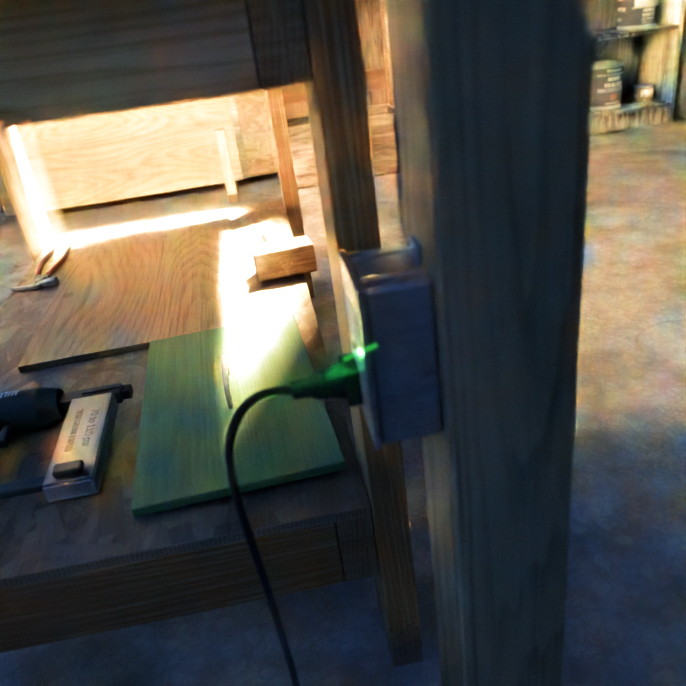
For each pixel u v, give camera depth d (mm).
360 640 857
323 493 720
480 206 371
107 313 1209
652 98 3110
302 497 719
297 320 1112
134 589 698
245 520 503
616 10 3128
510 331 411
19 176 1585
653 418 1185
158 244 1535
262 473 725
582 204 380
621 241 1923
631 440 1139
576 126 359
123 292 1292
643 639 808
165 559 686
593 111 3087
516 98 347
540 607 532
